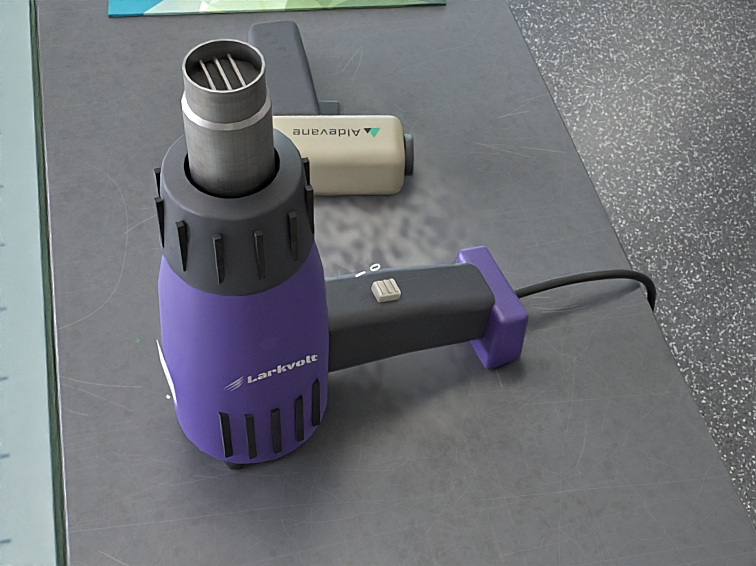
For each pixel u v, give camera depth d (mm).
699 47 2361
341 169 747
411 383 678
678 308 1895
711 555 624
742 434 1743
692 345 1847
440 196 781
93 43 848
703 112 2227
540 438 662
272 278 524
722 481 655
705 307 1902
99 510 606
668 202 2055
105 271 710
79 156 772
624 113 2202
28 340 671
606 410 679
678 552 623
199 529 604
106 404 648
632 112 2206
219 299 526
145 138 789
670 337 1853
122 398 652
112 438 634
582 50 2316
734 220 2042
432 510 625
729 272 1959
